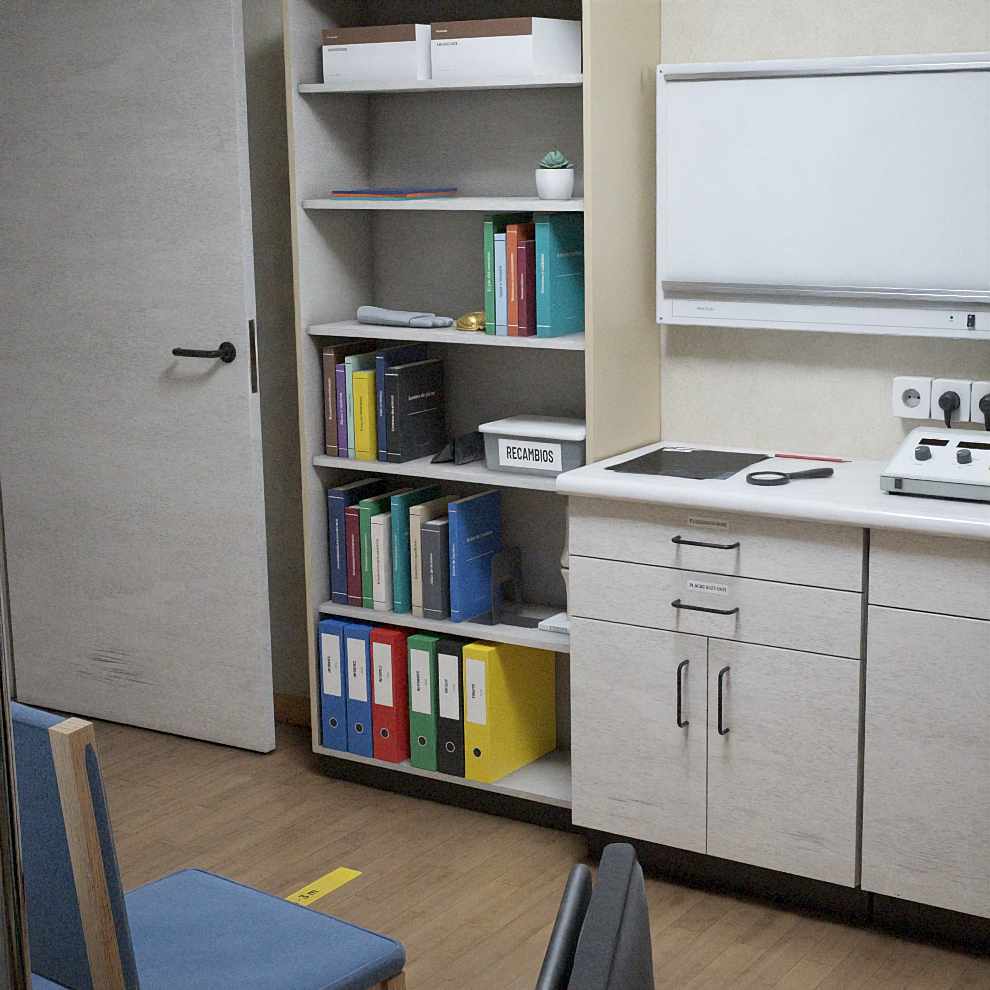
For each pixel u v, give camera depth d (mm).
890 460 3390
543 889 3692
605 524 3595
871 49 3573
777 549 3392
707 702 3541
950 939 3415
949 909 3405
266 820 4092
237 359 4333
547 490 4164
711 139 3708
